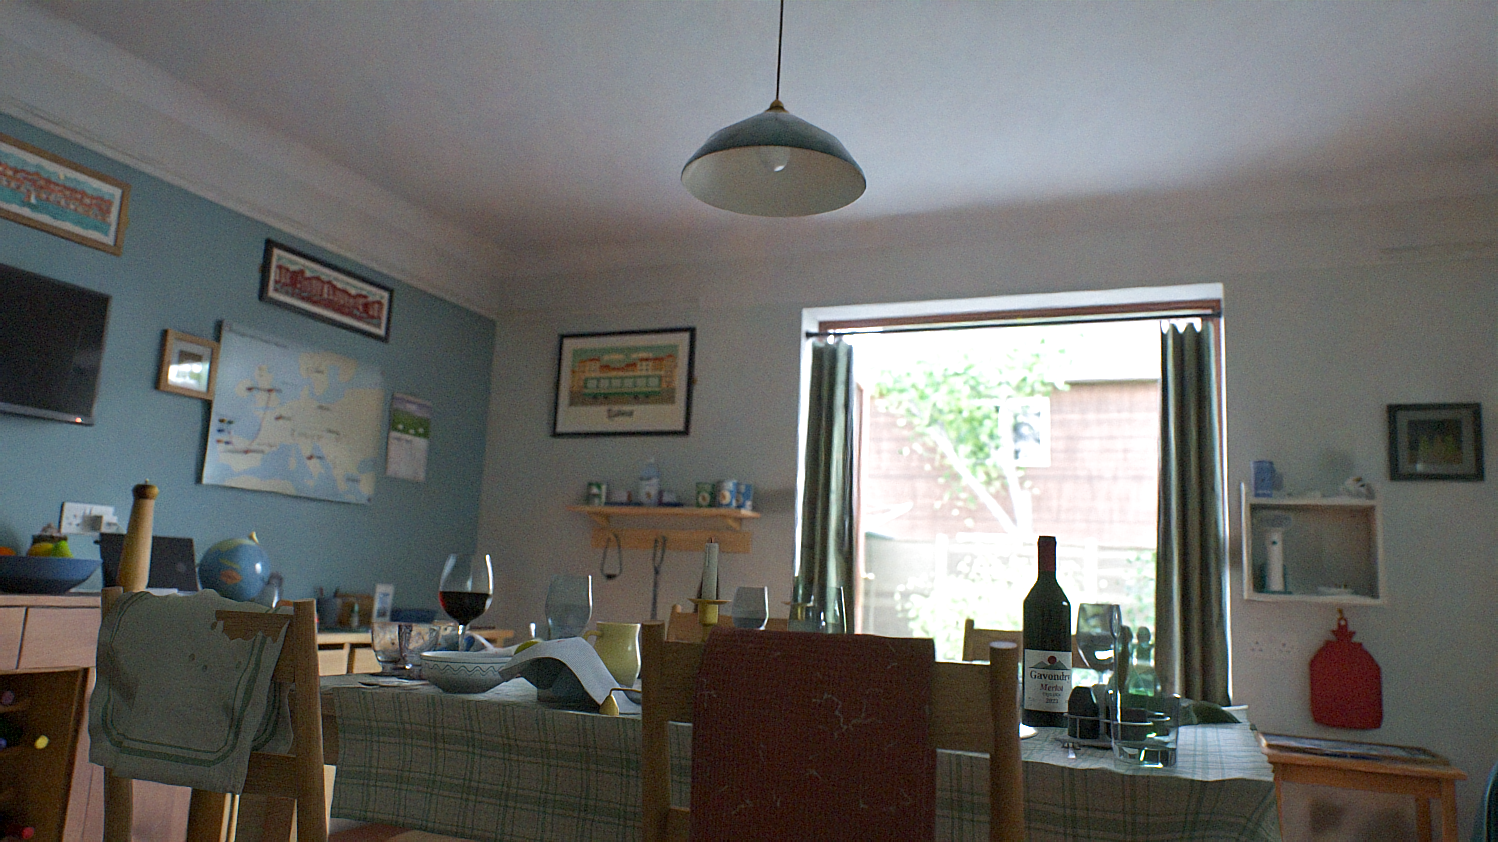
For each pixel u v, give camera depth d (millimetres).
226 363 3476
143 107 3251
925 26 2739
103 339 3011
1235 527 3532
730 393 4335
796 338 4260
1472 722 3204
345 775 1578
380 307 4151
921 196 3877
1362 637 3345
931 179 3717
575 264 4731
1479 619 3238
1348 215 3556
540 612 4516
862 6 2661
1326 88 2963
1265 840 1084
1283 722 3390
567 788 1437
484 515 4709
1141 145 3370
